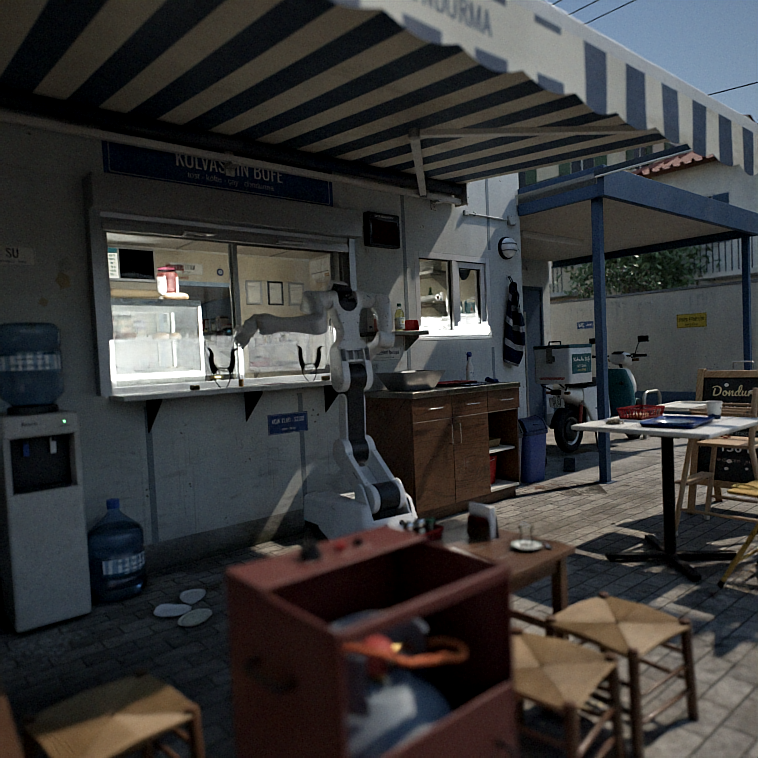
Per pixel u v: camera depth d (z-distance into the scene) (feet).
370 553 4.172
